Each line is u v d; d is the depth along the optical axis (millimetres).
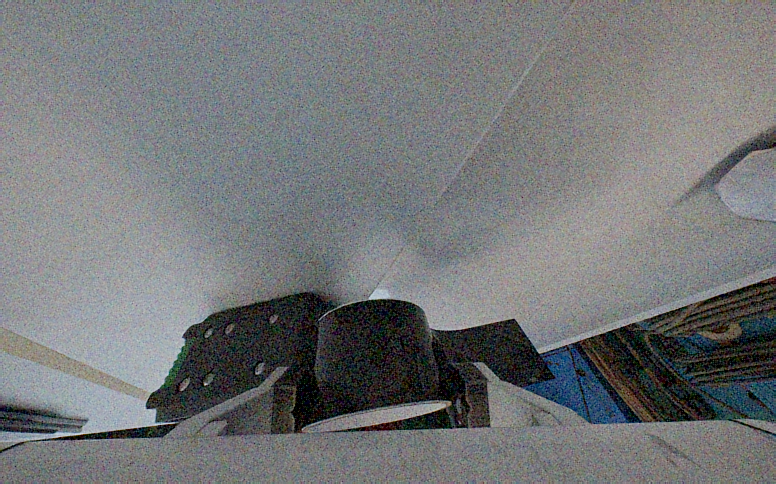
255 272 129
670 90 76
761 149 93
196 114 65
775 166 90
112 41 52
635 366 1666
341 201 97
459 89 69
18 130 63
